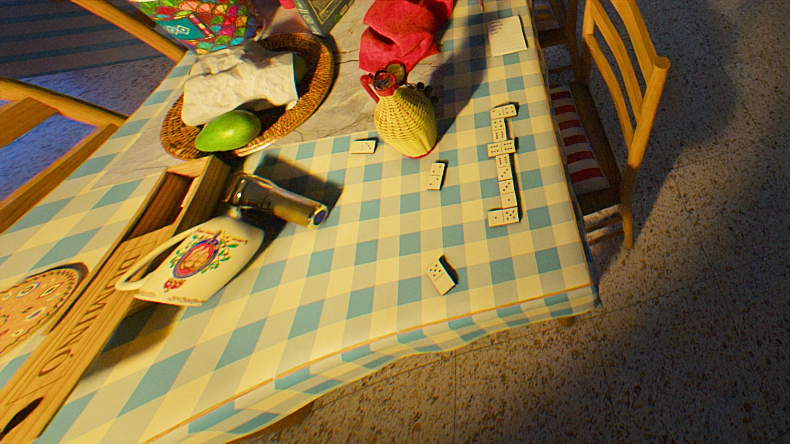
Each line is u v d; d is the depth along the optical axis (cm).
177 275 46.6
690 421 91.1
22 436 41.1
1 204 69.3
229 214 58.3
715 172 146.4
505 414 91.0
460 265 55.7
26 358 48.2
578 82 120.8
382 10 89.2
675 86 176.1
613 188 96.8
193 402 44.2
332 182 63.5
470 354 99.8
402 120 61.6
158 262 50.0
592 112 113.2
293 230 57.0
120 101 155.3
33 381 43.6
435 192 64.2
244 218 57.9
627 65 84.1
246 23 83.0
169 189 58.3
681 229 130.3
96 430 43.7
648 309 111.0
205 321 49.0
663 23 204.6
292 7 95.4
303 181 63.1
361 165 66.4
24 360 48.1
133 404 44.6
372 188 63.5
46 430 44.2
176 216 57.6
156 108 72.3
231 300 50.4
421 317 50.0
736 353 101.9
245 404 44.8
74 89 159.8
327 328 48.3
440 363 97.9
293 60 75.0
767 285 115.8
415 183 65.0
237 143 62.3
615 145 154.3
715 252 124.3
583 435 88.8
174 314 49.6
